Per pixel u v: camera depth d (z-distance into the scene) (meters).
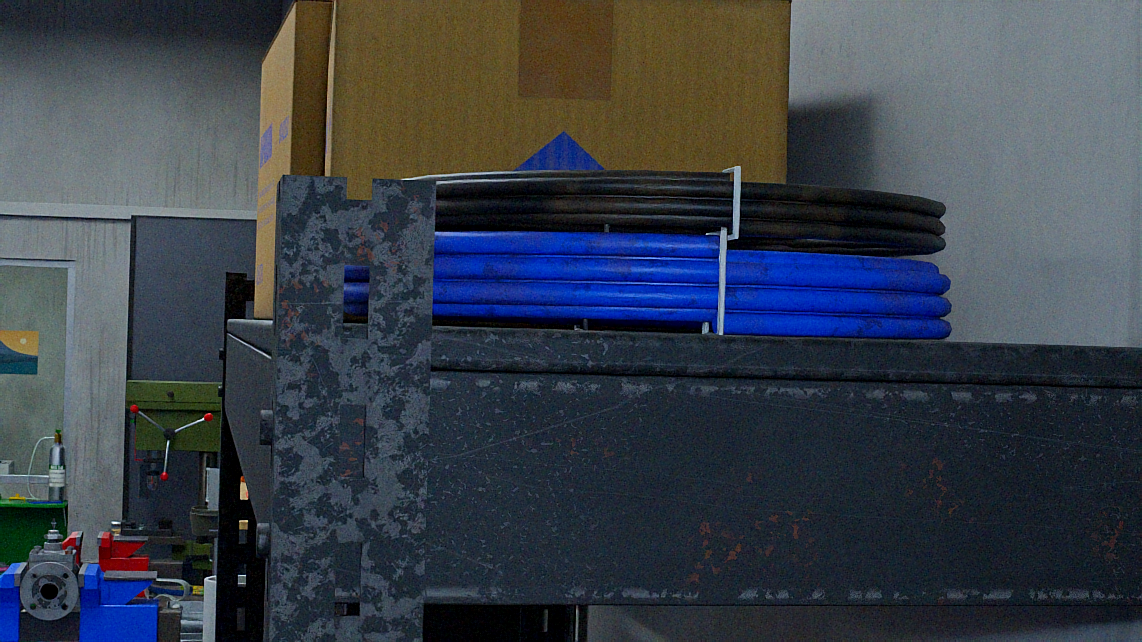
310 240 0.535
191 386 7.581
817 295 0.691
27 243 9.111
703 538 0.558
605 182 0.681
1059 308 0.791
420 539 0.541
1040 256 0.811
